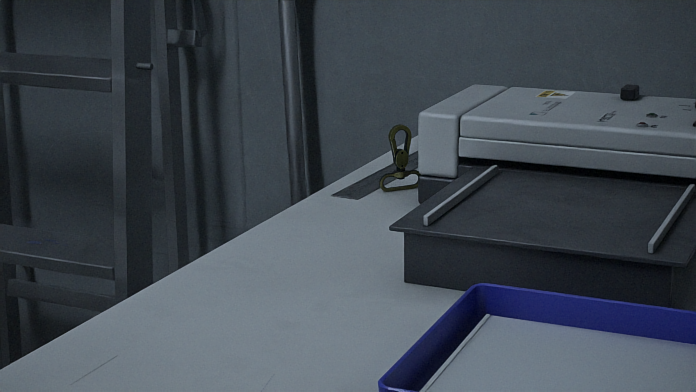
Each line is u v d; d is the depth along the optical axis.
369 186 1.152
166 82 1.808
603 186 0.972
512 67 1.641
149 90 1.693
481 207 0.920
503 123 1.020
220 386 0.721
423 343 0.712
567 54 1.602
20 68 1.723
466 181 0.995
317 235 1.008
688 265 0.917
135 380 0.732
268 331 0.804
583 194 0.950
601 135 0.984
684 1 1.516
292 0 1.706
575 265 0.827
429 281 0.882
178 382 0.728
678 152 0.960
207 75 1.867
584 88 1.604
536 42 1.617
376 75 1.737
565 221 0.881
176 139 1.841
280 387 0.718
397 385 0.676
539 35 1.612
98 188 2.026
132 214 1.680
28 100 2.042
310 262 0.940
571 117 1.019
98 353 0.773
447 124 1.043
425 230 0.867
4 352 2.096
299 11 1.764
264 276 0.911
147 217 1.715
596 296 0.826
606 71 1.585
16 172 2.099
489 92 1.134
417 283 0.887
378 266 0.928
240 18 1.812
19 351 2.115
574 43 1.594
